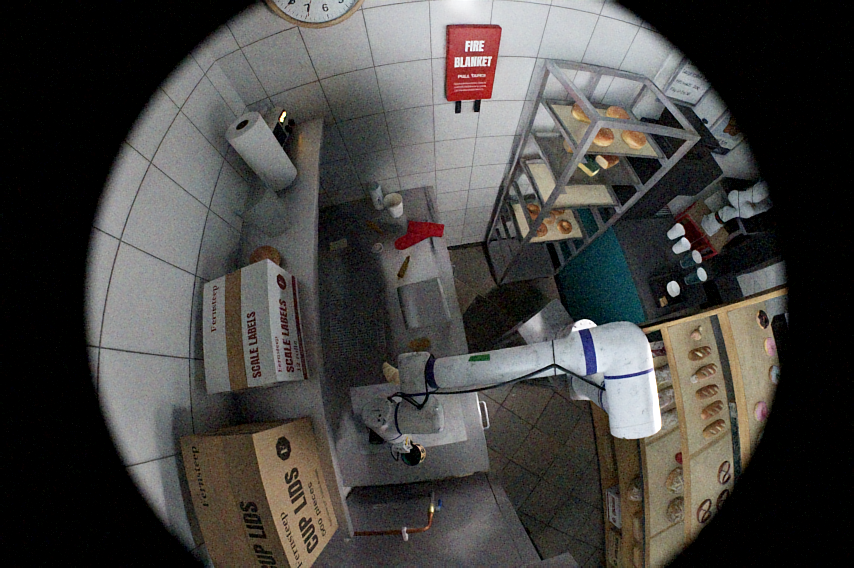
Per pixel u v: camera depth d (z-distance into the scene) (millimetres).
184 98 367
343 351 1099
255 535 266
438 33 560
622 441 1399
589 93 750
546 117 938
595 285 1521
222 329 429
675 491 960
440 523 672
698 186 874
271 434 359
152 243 335
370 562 493
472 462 962
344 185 1197
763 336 614
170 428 312
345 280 1168
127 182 265
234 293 448
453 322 1122
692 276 1058
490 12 498
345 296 1166
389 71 670
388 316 1136
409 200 1296
